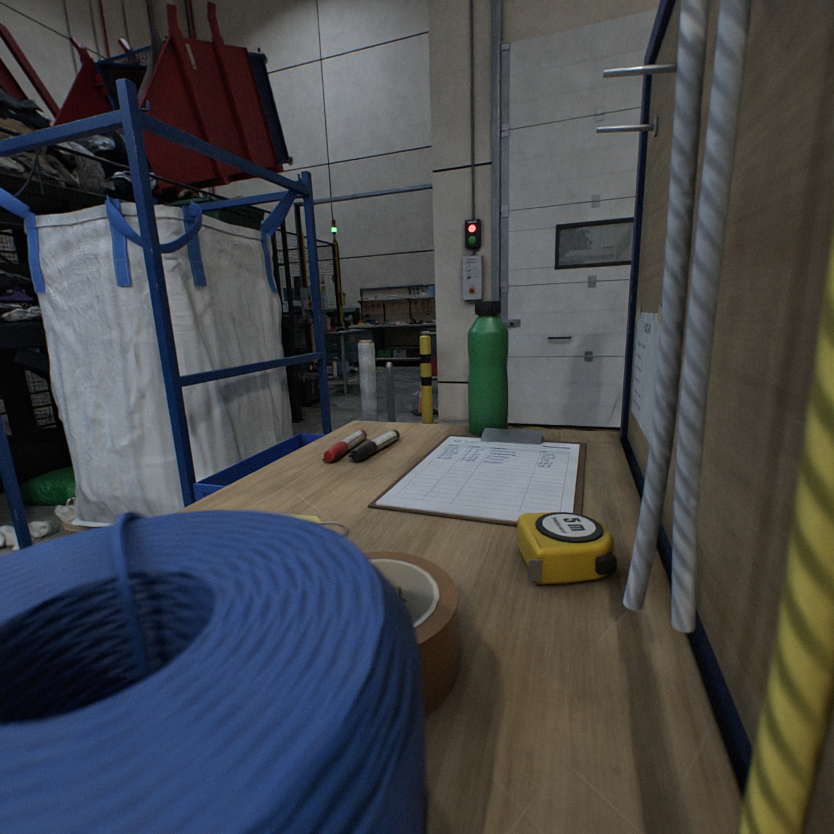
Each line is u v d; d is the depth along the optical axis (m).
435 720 0.245
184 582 0.121
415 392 6.572
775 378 0.209
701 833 0.188
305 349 5.987
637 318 0.666
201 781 0.065
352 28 9.203
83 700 0.116
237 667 0.087
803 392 0.183
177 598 0.122
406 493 0.545
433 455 0.686
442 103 4.109
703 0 0.182
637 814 0.196
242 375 2.119
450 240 4.351
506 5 3.781
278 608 0.104
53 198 3.346
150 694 0.081
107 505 2.047
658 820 0.193
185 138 1.667
